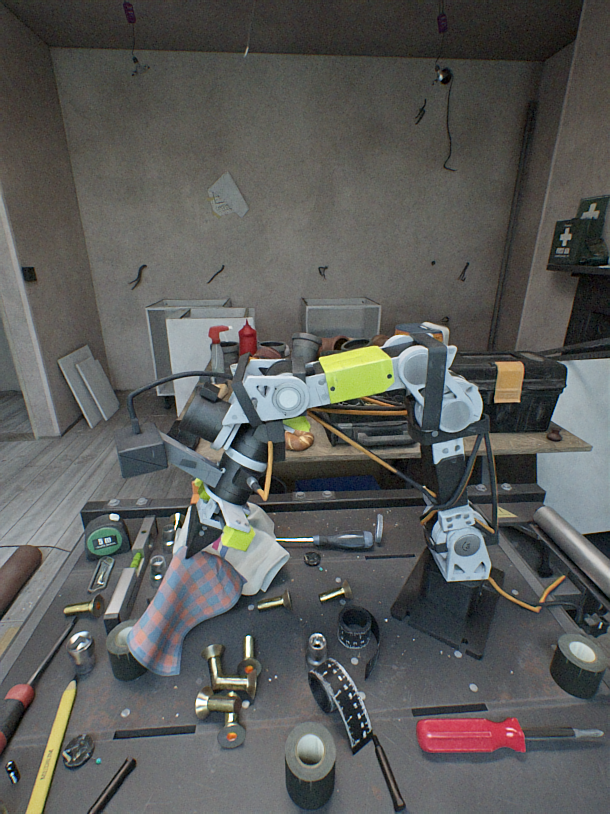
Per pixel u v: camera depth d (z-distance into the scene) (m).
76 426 3.152
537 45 2.913
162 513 0.815
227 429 0.467
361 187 3.399
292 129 3.213
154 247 3.459
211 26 2.656
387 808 0.391
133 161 3.219
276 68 3.062
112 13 2.508
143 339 3.738
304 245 3.535
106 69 2.995
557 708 0.476
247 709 0.475
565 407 1.622
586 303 2.231
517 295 3.586
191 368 2.721
